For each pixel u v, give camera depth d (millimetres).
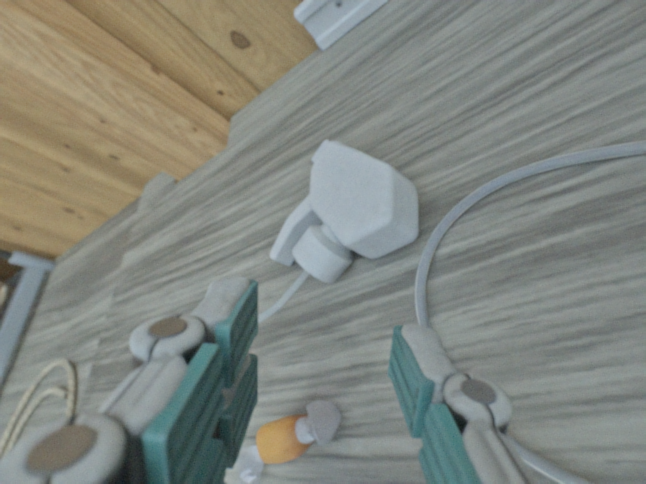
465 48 233
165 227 426
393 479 161
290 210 285
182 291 343
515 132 188
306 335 225
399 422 169
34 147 469
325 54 344
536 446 134
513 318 155
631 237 141
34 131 446
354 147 265
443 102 227
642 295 132
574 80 179
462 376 90
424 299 180
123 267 460
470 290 171
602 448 123
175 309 338
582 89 175
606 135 160
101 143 465
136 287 412
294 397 212
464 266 178
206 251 343
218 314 86
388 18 301
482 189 181
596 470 122
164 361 71
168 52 361
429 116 230
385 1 309
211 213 367
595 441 125
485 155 194
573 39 188
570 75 181
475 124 206
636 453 118
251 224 312
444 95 229
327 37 335
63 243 685
